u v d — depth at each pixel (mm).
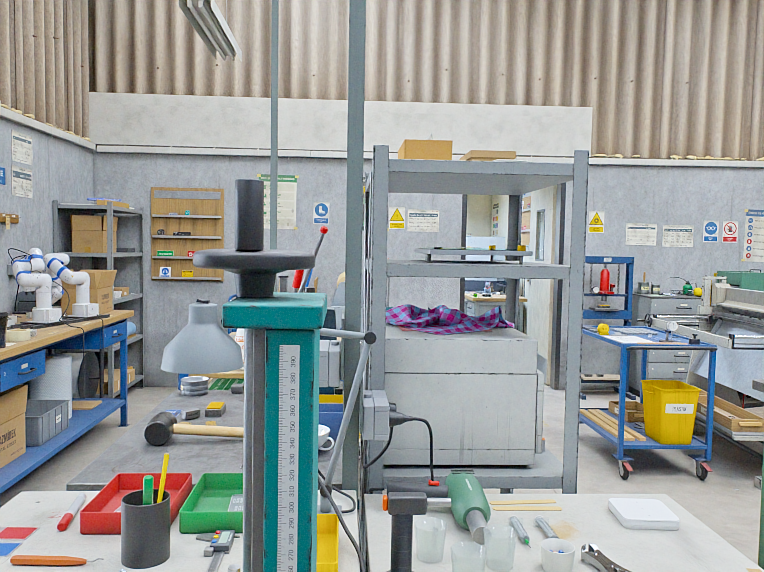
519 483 1567
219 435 1696
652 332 4407
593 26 6235
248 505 443
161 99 6027
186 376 2326
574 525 1344
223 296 6164
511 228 2128
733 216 6367
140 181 6062
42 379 4166
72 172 5575
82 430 4053
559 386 6382
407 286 6247
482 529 1212
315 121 6110
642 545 1260
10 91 4701
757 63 6329
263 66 6130
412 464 1599
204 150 6036
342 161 6144
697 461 3962
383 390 1482
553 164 1525
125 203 5770
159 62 6042
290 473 403
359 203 1348
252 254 401
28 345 3253
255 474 410
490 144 6206
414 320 1780
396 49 6175
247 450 441
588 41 6267
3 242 4469
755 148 6369
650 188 6309
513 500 1464
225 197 6109
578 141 6246
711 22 6304
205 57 6095
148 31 6062
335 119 6118
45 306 3886
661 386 4187
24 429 3593
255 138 6091
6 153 4493
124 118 6021
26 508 1259
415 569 1148
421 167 1510
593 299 6347
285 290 2163
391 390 1585
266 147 6102
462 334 1671
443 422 1597
